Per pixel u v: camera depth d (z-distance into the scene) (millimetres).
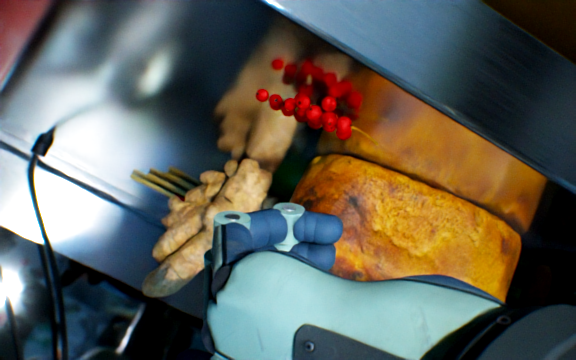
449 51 439
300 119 495
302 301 214
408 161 525
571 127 465
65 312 1036
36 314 1023
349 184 542
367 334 202
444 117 440
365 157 552
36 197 977
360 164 549
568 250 557
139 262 1079
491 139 444
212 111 597
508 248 546
